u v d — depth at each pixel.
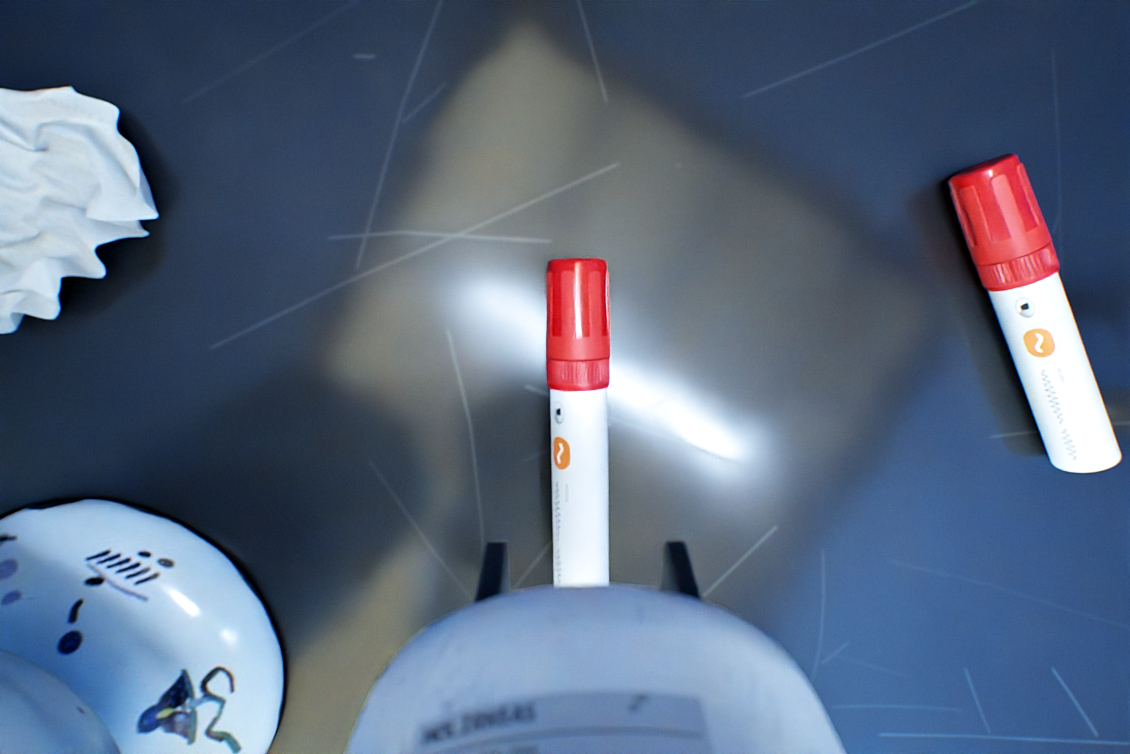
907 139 0.229
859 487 0.245
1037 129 0.233
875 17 0.223
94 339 0.217
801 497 0.244
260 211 0.215
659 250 0.228
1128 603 0.261
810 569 0.248
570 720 0.064
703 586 0.246
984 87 0.229
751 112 0.224
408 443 0.230
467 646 0.078
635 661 0.072
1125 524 0.257
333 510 0.231
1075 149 0.235
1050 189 0.236
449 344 0.226
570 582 0.218
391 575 0.235
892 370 0.240
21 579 0.203
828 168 0.229
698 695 0.069
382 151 0.216
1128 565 0.259
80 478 0.222
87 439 0.221
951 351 0.241
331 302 0.221
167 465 0.224
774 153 0.226
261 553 0.231
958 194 0.221
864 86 0.226
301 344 0.222
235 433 0.224
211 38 0.207
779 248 0.231
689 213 0.227
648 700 0.067
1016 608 0.258
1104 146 0.235
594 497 0.214
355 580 0.235
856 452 0.243
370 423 0.228
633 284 0.228
